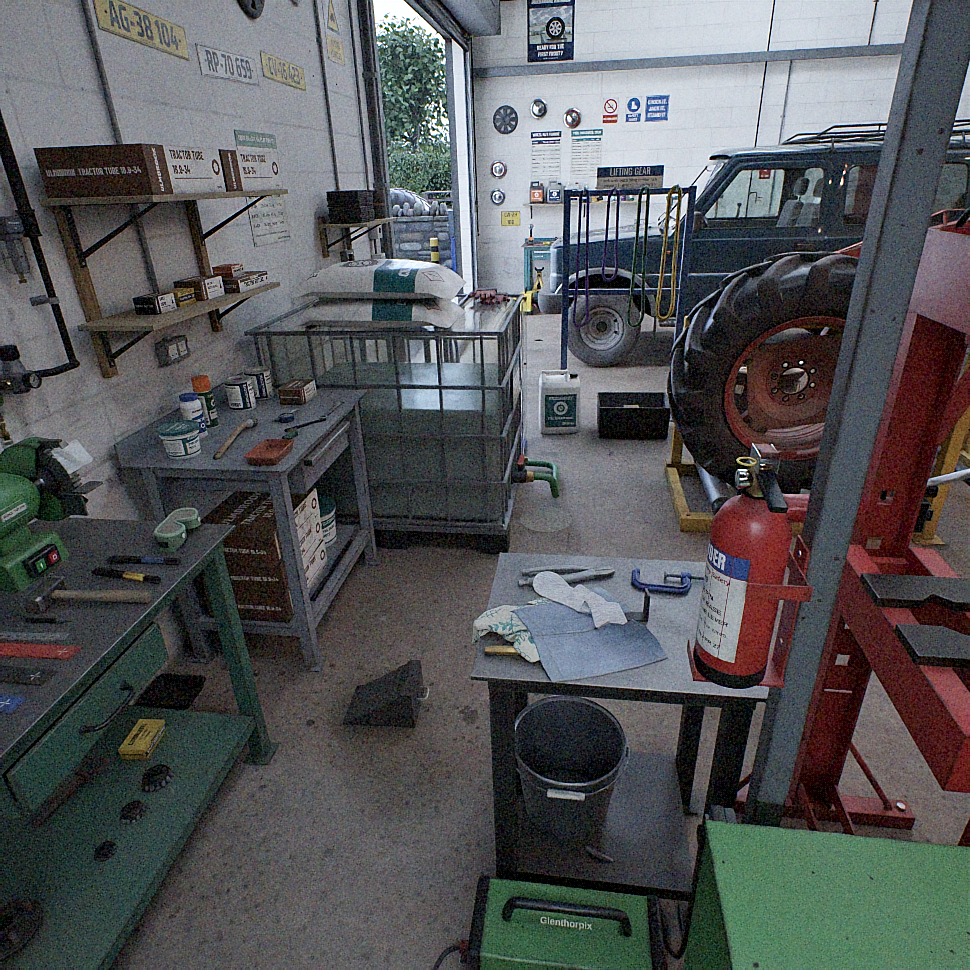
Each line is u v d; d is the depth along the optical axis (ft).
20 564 5.113
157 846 5.416
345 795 6.569
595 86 27.413
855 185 27.644
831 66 25.978
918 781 6.510
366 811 6.394
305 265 12.021
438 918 5.445
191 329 8.593
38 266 5.991
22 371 5.731
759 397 11.139
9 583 5.062
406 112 96.385
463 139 27.185
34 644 4.469
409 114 93.758
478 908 4.638
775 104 26.793
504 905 4.540
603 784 5.149
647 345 23.391
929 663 3.649
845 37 25.514
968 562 10.049
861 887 2.637
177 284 7.634
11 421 5.922
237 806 6.492
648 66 26.569
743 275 10.335
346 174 13.903
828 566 2.988
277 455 7.040
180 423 7.428
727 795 4.566
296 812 6.408
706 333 10.415
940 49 2.116
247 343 10.038
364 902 5.586
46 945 4.729
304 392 9.028
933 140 2.226
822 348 10.552
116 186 5.922
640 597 4.993
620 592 5.061
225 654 6.391
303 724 7.452
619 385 19.057
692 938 3.186
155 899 5.666
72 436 6.639
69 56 6.440
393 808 6.416
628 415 14.918
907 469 4.717
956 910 2.544
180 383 8.396
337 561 9.332
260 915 5.513
